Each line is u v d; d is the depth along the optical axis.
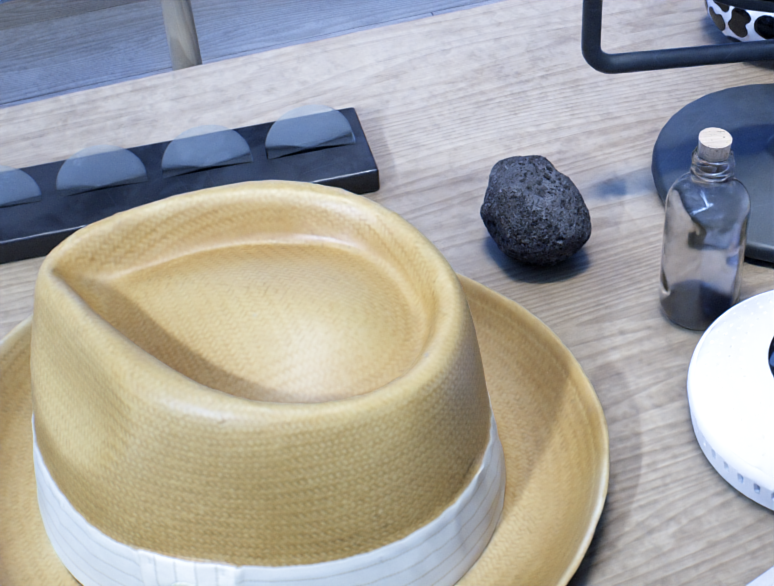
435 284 0.572
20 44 2.165
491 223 0.726
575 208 0.721
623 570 0.591
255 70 0.857
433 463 0.541
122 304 0.560
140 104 0.822
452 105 0.843
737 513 0.619
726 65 0.895
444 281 0.571
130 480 0.512
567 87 0.865
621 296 0.724
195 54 1.316
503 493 0.609
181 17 1.289
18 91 2.068
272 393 0.526
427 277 0.577
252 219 0.590
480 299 0.695
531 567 0.583
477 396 0.571
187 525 0.517
